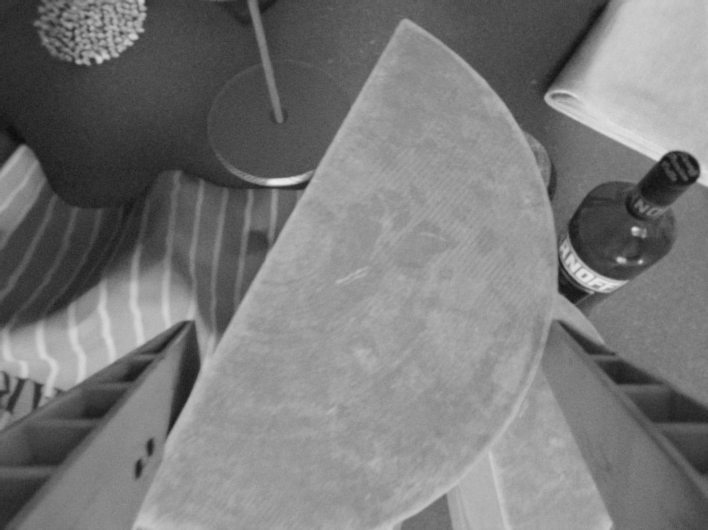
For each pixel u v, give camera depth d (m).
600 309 0.351
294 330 0.133
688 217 0.368
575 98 0.388
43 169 0.383
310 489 0.126
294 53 0.427
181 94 0.419
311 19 0.437
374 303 0.136
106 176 0.398
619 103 0.386
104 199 0.392
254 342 0.131
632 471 0.098
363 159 0.145
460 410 0.134
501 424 0.135
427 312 0.137
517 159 0.150
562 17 0.426
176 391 0.133
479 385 0.136
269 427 0.128
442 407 0.134
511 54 0.417
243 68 0.424
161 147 0.404
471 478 0.266
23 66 0.434
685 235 0.364
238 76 0.376
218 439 0.126
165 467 0.124
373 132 0.147
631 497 0.098
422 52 0.154
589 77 0.386
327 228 0.139
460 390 0.135
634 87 0.392
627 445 0.100
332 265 0.137
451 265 0.141
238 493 0.125
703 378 0.334
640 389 0.107
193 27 0.439
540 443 0.247
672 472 0.085
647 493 0.093
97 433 0.096
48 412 0.105
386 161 0.145
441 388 0.134
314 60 0.424
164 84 0.422
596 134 0.392
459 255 0.142
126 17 0.432
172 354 0.131
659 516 0.089
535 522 0.237
